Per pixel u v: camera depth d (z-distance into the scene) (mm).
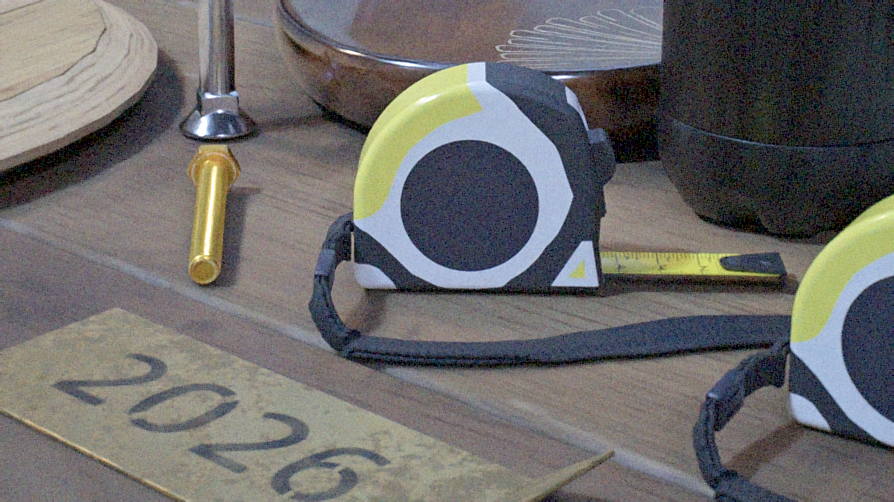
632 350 423
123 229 497
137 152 557
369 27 631
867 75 479
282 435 383
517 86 445
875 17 476
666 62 506
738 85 483
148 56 605
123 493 363
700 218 510
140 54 602
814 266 382
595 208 451
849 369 382
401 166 449
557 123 446
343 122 587
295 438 381
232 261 477
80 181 532
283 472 368
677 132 502
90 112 547
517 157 448
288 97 612
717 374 417
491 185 450
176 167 545
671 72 503
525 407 400
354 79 558
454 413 397
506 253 454
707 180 495
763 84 480
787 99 479
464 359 417
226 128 566
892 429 380
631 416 397
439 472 369
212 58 565
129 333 430
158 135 573
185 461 372
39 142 524
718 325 434
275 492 361
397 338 433
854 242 376
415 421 393
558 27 645
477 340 433
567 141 447
